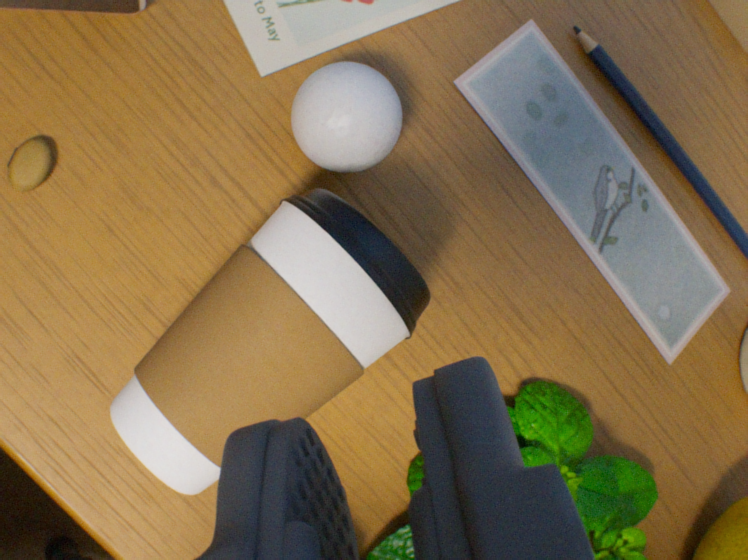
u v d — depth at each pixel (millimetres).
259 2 279
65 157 256
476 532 65
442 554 66
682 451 323
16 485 933
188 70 272
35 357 248
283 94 282
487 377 87
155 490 256
